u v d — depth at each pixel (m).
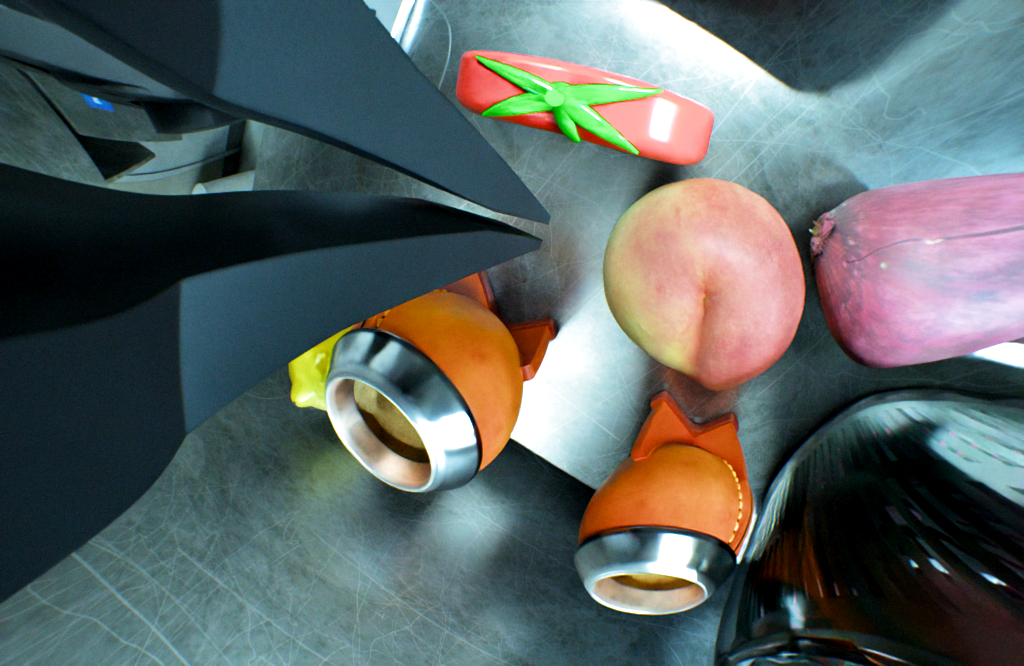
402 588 0.223
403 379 0.154
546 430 0.280
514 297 0.240
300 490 0.241
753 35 0.122
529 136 0.192
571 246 0.212
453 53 0.181
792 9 0.114
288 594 0.183
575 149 0.187
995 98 0.112
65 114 0.679
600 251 0.207
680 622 0.260
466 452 0.163
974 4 0.106
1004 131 0.114
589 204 0.198
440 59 0.185
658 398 0.226
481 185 0.052
